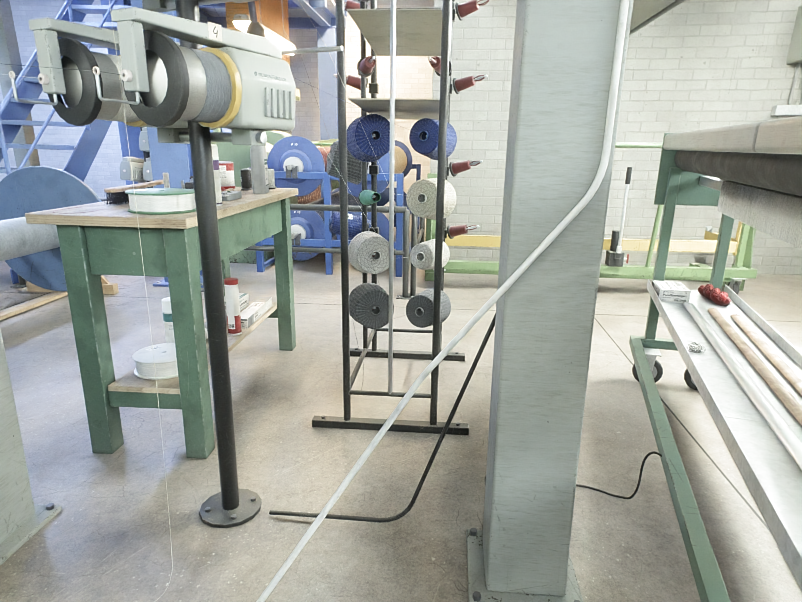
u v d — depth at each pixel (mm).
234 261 4930
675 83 4435
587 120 1022
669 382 2561
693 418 2226
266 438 2022
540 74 1008
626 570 1426
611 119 999
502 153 4682
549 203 1068
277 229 2624
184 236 1678
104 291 3864
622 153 4607
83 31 1176
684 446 2017
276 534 1531
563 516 1254
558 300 1119
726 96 4433
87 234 1725
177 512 1619
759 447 1172
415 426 2067
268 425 2114
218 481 1765
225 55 1161
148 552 1464
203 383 1836
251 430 2076
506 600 1304
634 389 2479
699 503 1699
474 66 4517
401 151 6112
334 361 2741
